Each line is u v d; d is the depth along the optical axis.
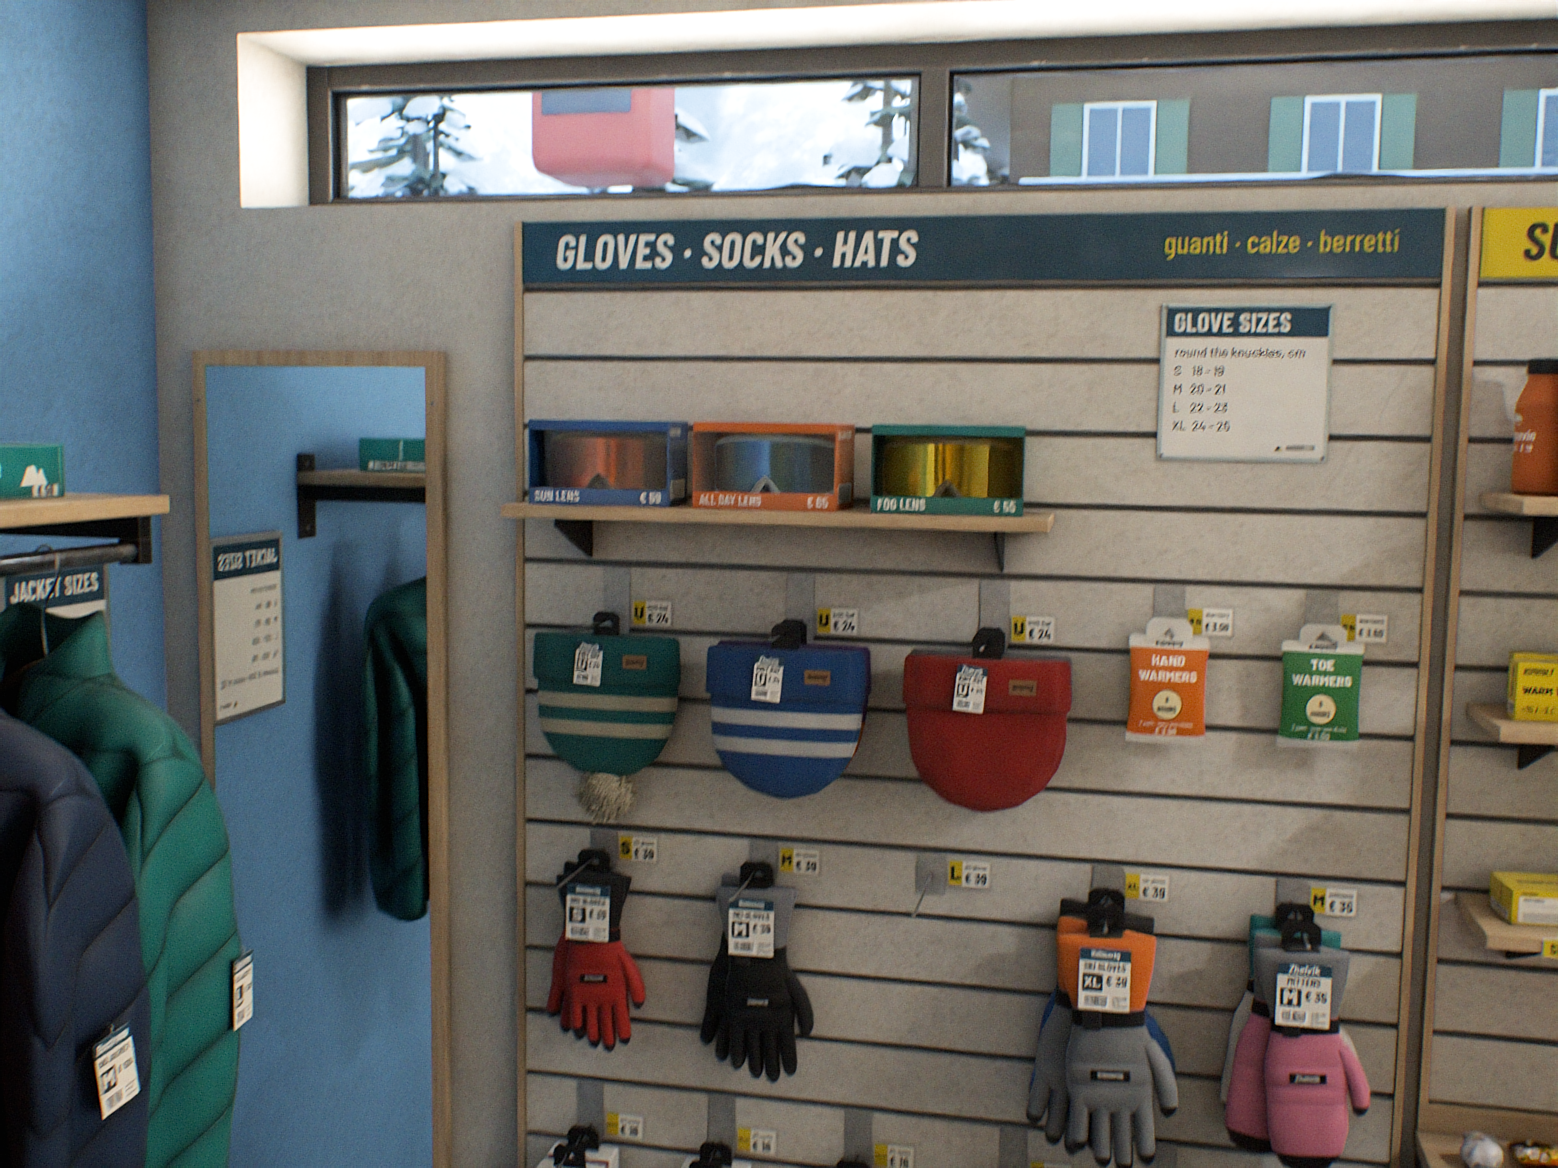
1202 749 2.117
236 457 2.386
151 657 2.438
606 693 2.229
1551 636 2.007
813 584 2.210
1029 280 2.101
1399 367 2.015
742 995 2.215
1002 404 2.130
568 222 2.233
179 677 2.472
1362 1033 2.109
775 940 2.200
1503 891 1.954
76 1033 1.487
